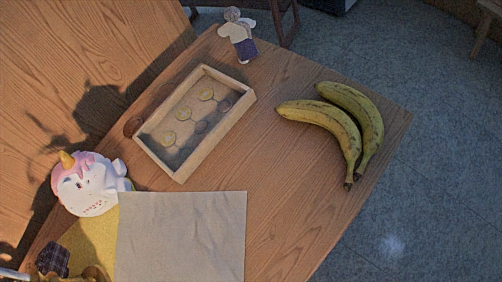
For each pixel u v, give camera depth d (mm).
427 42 1373
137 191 469
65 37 482
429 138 1134
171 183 461
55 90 529
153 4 625
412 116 414
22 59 414
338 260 1015
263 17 1736
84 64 564
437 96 1213
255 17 1754
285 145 445
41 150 563
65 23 462
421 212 1007
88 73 587
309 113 423
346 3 1505
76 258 431
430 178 1057
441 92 1216
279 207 403
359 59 1416
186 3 1521
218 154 465
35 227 626
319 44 1522
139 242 420
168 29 712
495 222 867
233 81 488
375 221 1046
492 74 1174
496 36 1222
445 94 1205
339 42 1499
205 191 440
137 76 719
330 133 436
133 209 449
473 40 1306
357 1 1641
